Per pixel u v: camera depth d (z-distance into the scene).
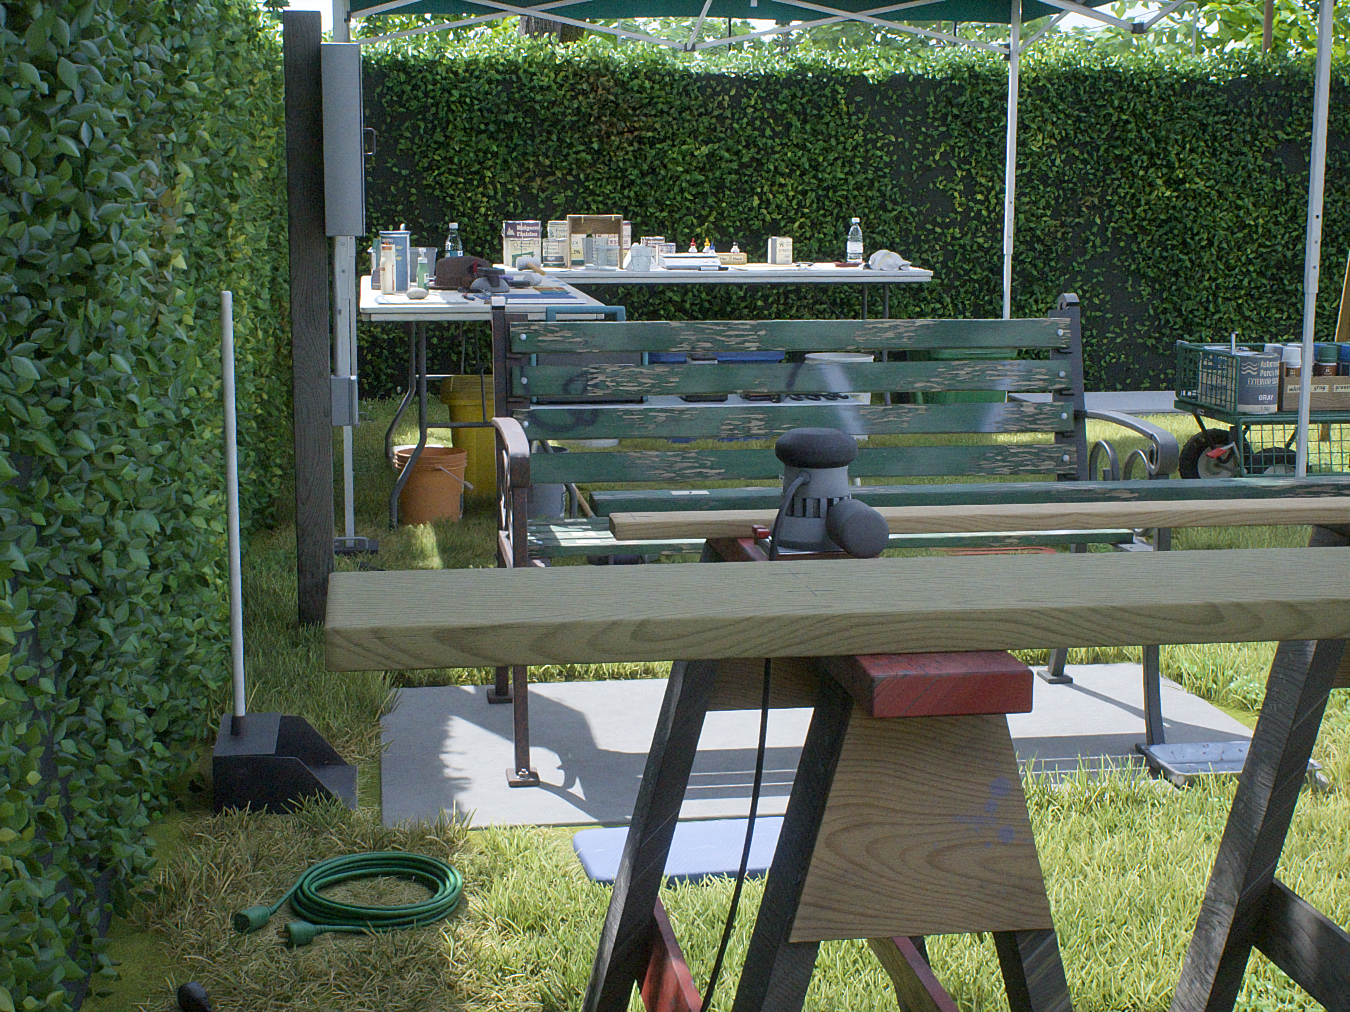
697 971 2.769
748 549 2.169
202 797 3.671
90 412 2.515
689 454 4.169
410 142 9.480
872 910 1.736
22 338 2.248
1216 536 6.217
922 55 10.144
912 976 2.269
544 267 8.610
